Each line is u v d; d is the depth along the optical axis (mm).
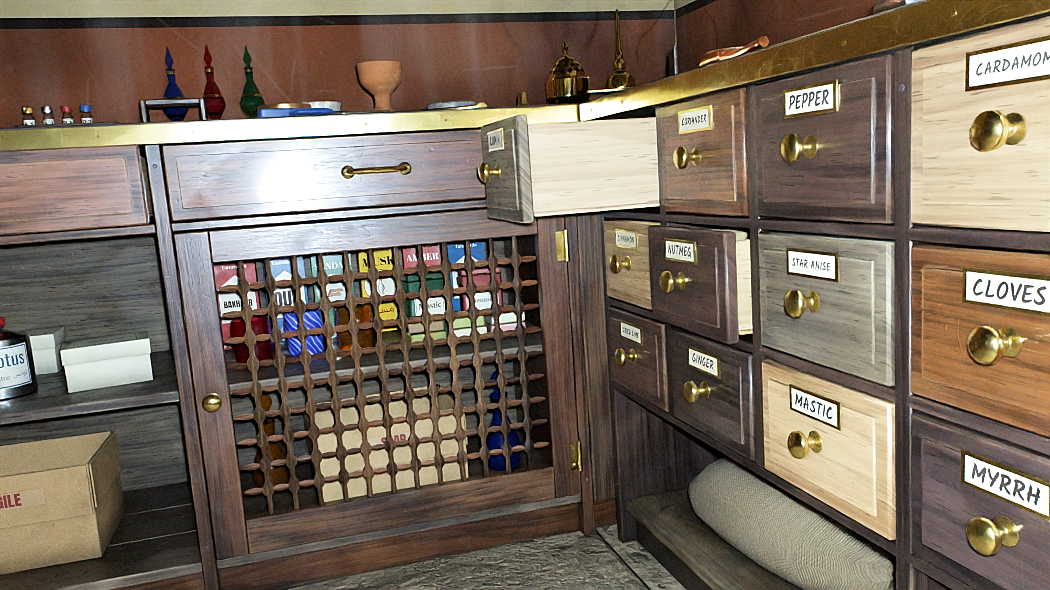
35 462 1705
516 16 2029
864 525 914
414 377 2058
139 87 1819
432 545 1643
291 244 1462
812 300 941
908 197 797
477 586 1528
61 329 1780
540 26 2048
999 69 672
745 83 1005
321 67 1918
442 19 1980
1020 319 682
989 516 736
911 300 802
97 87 1797
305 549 1554
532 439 2017
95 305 1837
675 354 1311
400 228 1512
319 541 1546
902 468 847
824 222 926
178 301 1426
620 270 1439
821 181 910
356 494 1673
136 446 1898
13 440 1827
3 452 1687
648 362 1416
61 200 1307
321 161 1456
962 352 744
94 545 1551
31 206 1297
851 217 873
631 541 1666
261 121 1402
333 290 1887
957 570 785
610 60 2110
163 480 1924
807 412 978
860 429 893
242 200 1428
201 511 1482
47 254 1799
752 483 1329
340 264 1883
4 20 1735
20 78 1755
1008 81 666
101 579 1466
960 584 789
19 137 1308
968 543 764
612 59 2111
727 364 1154
